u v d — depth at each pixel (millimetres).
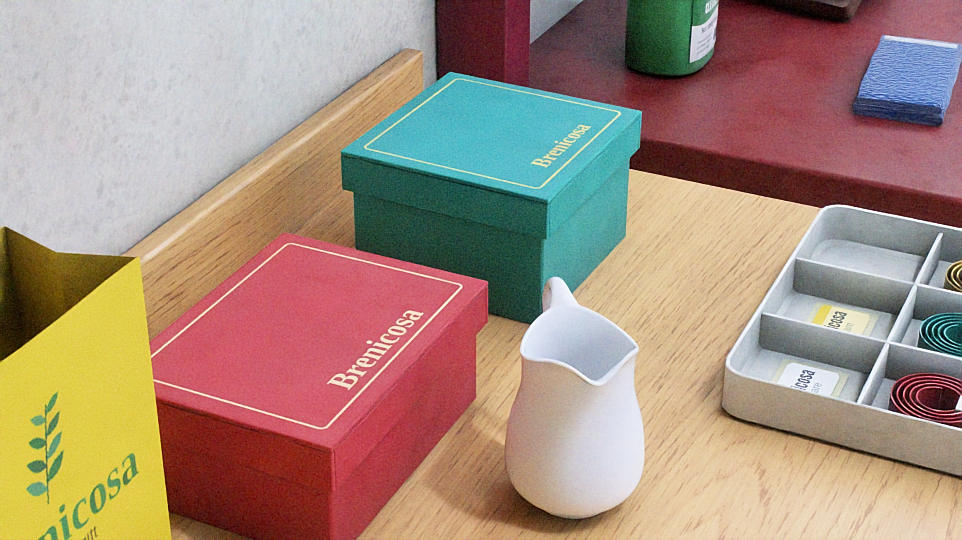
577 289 1014
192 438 782
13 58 813
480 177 950
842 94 1277
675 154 1203
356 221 1007
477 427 886
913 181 1145
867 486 840
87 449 675
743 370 925
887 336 961
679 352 951
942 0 1459
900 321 933
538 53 1350
